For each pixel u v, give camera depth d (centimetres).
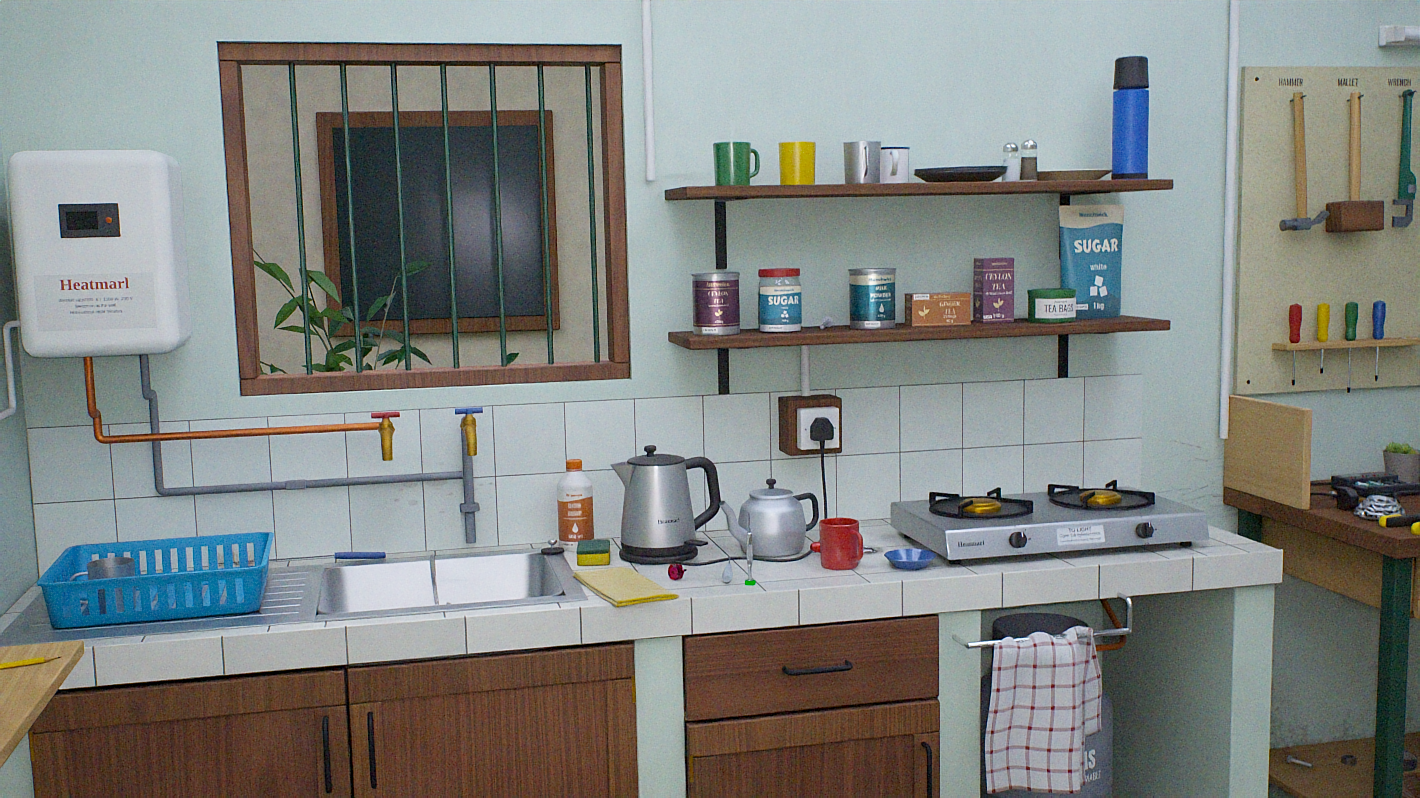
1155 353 325.3
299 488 281.9
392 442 287.6
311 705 236.5
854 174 288.7
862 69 301.3
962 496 296.4
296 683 235.5
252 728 235.2
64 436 273.3
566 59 289.0
